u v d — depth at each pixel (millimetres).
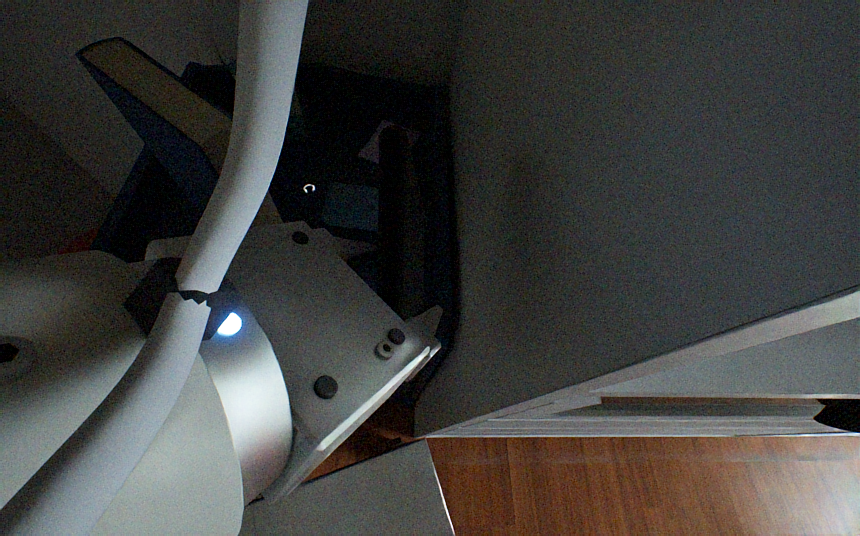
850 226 65
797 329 84
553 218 187
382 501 392
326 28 571
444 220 464
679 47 107
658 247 112
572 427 564
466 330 389
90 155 815
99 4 539
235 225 54
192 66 555
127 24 564
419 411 906
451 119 577
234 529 66
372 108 620
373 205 494
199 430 57
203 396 59
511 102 267
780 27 78
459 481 990
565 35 183
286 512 378
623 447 1080
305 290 111
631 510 1000
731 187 88
